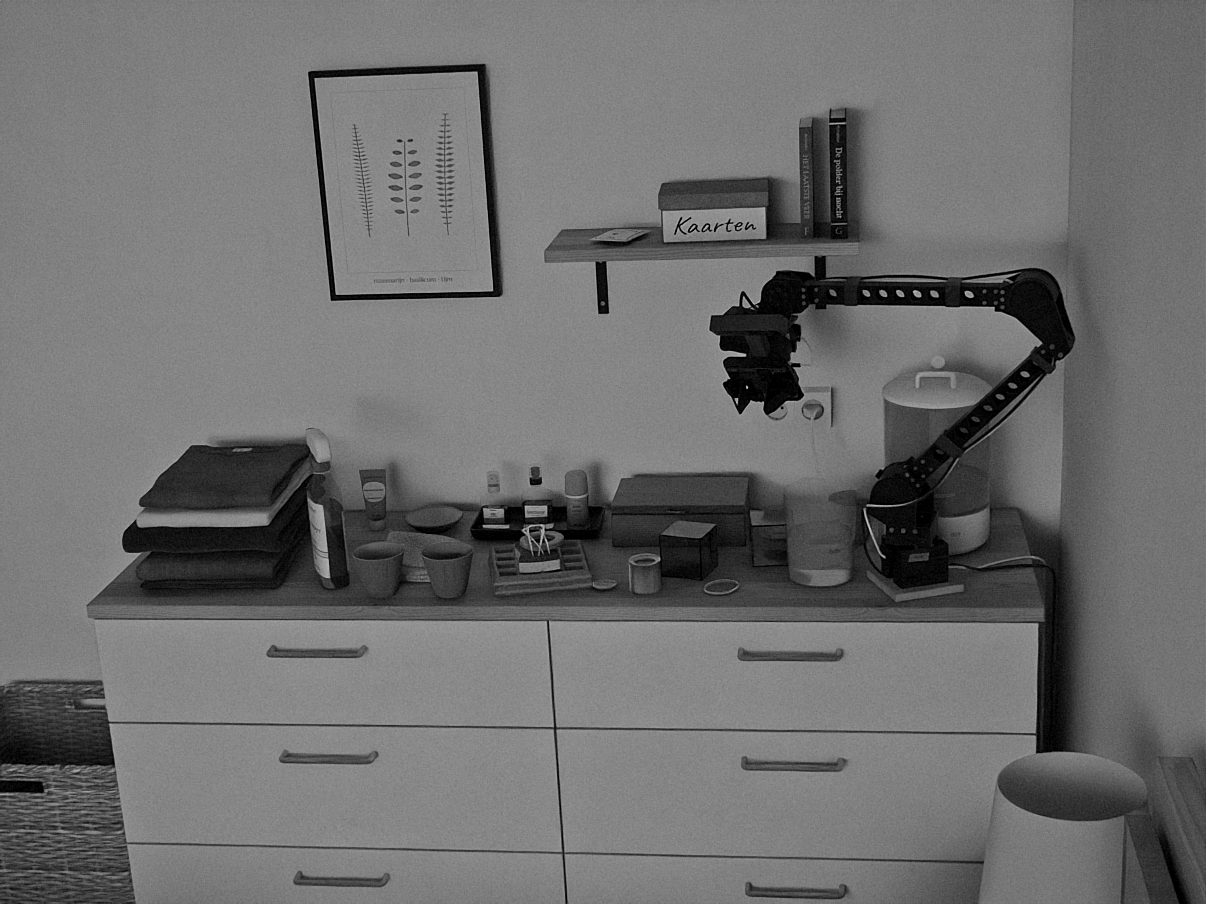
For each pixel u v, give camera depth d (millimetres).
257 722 3102
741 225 3061
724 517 3162
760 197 3040
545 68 3185
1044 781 2172
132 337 3446
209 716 3111
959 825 2984
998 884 2075
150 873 3226
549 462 3411
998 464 3295
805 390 3274
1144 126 2308
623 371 3336
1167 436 2161
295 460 3266
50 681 3703
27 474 3565
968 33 3071
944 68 3094
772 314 2863
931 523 2899
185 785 3160
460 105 3198
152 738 3140
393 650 3025
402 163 3244
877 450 3318
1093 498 2842
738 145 3181
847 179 3174
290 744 3107
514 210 3271
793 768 2952
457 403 3399
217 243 3366
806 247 3019
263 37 3235
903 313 3233
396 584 3033
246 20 3230
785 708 2961
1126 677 2512
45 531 3599
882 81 3114
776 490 3367
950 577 2948
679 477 3385
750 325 2804
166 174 3338
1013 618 2854
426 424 3420
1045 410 3253
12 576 3640
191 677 3093
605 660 2978
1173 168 2102
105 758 3675
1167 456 2163
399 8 3187
